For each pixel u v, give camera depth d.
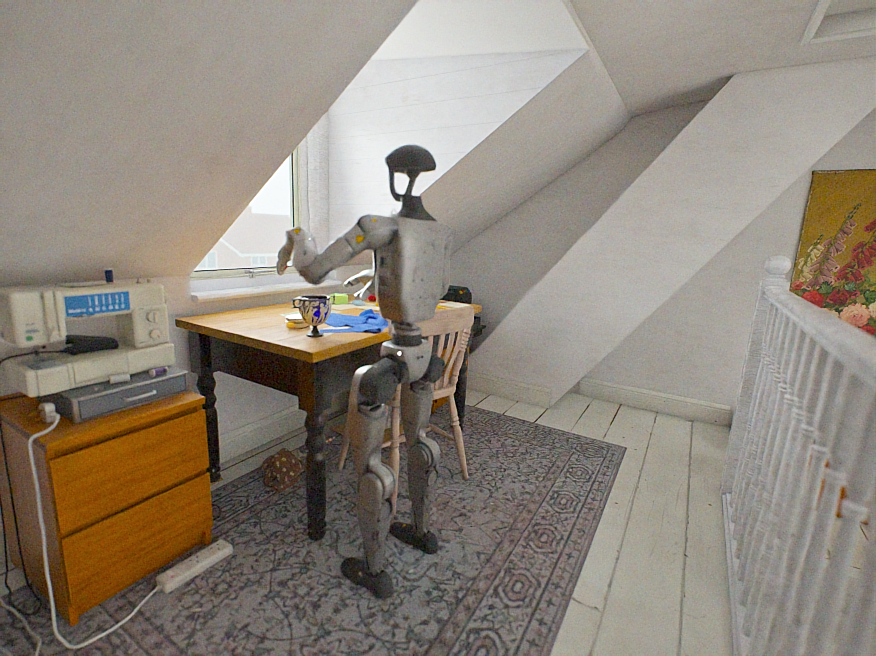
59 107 0.897
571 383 2.747
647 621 1.277
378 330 1.630
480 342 3.479
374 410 1.236
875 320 2.246
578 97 2.002
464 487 1.905
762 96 2.058
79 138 0.983
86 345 1.298
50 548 1.164
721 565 1.512
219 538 1.534
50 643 1.131
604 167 2.815
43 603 1.247
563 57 1.712
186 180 1.273
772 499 1.145
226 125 1.154
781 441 1.202
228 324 1.652
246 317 1.791
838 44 1.758
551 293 2.727
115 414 1.236
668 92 2.318
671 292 2.380
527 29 1.569
